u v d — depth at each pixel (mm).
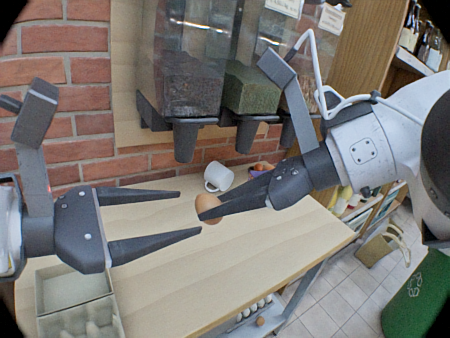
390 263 1764
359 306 1392
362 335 1220
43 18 439
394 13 660
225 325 584
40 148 180
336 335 1211
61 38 485
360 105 222
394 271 1693
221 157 974
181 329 426
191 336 432
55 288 426
